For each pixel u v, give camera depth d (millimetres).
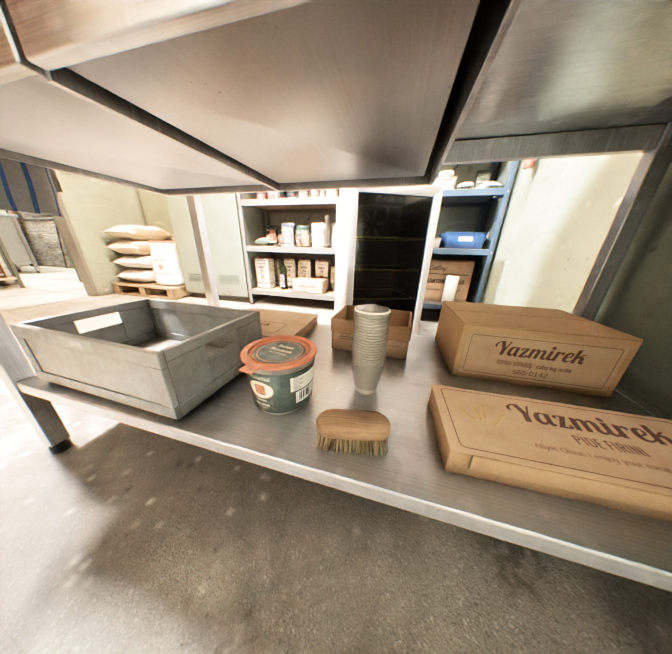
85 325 1554
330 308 2159
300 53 212
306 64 224
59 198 2039
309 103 285
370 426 353
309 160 473
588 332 505
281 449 370
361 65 224
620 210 606
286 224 1970
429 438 400
